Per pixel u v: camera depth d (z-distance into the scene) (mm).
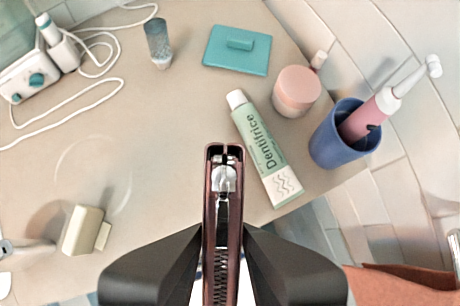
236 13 431
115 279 65
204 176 117
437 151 241
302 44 440
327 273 68
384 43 261
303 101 328
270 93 387
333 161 318
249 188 347
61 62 346
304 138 370
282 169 344
